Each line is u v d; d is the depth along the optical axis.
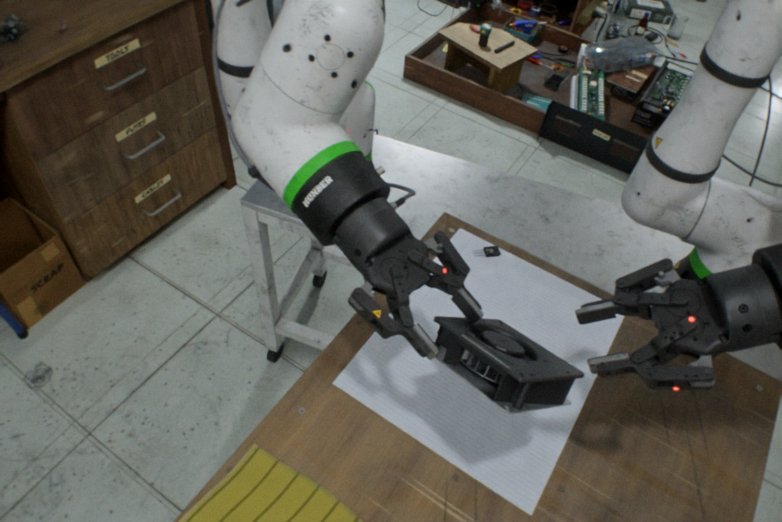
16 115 1.373
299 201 0.600
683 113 0.920
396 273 0.587
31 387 1.664
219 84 0.620
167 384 1.707
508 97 2.624
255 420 1.654
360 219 0.587
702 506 0.748
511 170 2.475
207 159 2.059
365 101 1.148
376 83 2.834
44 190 1.583
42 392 1.656
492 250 1.013
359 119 1.158
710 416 0.838
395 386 0.831
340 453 0.762
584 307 0.585
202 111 1.927
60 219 1.663
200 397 1.688
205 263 2.015
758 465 0.791
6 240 1.873
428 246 0.632
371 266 0.592
